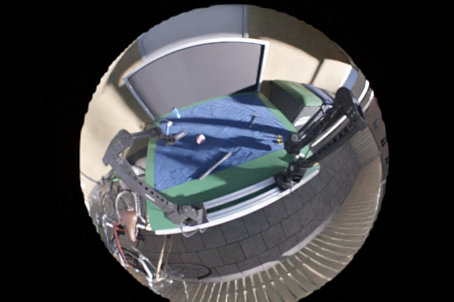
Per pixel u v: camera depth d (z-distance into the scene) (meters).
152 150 0.698
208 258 0.879
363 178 0.886
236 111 0.879
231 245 0.986
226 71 0.745
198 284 0.558
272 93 1.089
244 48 0.533
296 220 1.095
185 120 0.842
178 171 0.615
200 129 0.779
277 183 0.534
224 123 0.804
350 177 1.300
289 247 0.911
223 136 0.740
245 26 0.317
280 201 1.242
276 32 0.362
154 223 0.442
